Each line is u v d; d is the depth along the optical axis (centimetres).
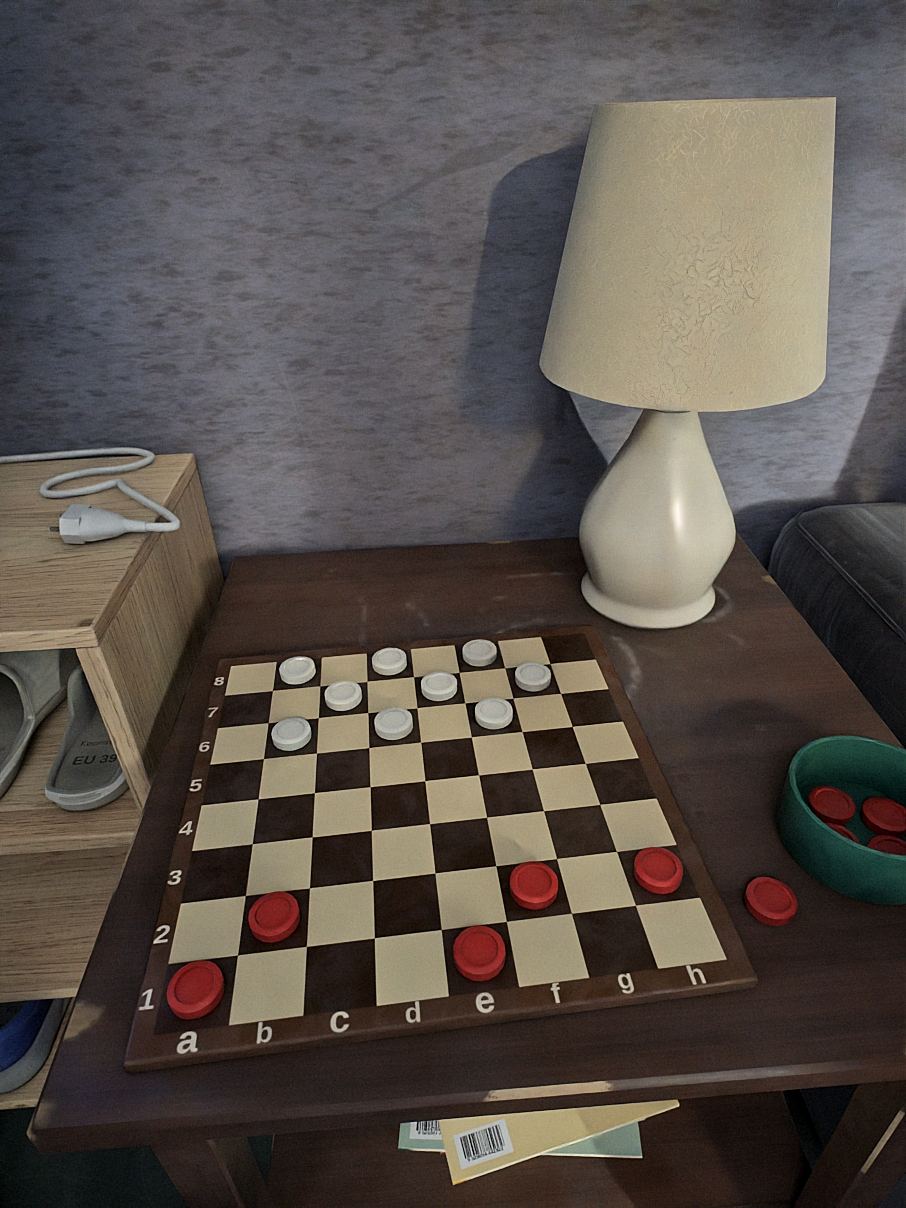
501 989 36.4
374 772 48.4
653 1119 64.2
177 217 60.1
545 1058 34.6
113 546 55.4
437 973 37.1
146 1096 33.7
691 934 38.5
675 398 46.9
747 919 40.1
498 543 74.4
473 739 50.6
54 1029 83.5
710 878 41.2
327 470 72.9
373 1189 60.7
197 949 38.6
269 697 54.7
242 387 67.9
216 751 50.3
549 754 49.2
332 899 40.8
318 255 62.3
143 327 64.6
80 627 46.9
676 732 51.8
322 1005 36.0
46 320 63.7
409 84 56.3
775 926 39.7
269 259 62.3
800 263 44.7
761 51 56.6
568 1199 59.7
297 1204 60.0
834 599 64.5
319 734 51.4
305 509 75.0
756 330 45.2
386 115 57.3
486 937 37.9
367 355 67.1
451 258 63.1
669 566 57.5
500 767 48.4
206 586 71.4
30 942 71.9
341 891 41.2
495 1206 59.5
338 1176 61.5
